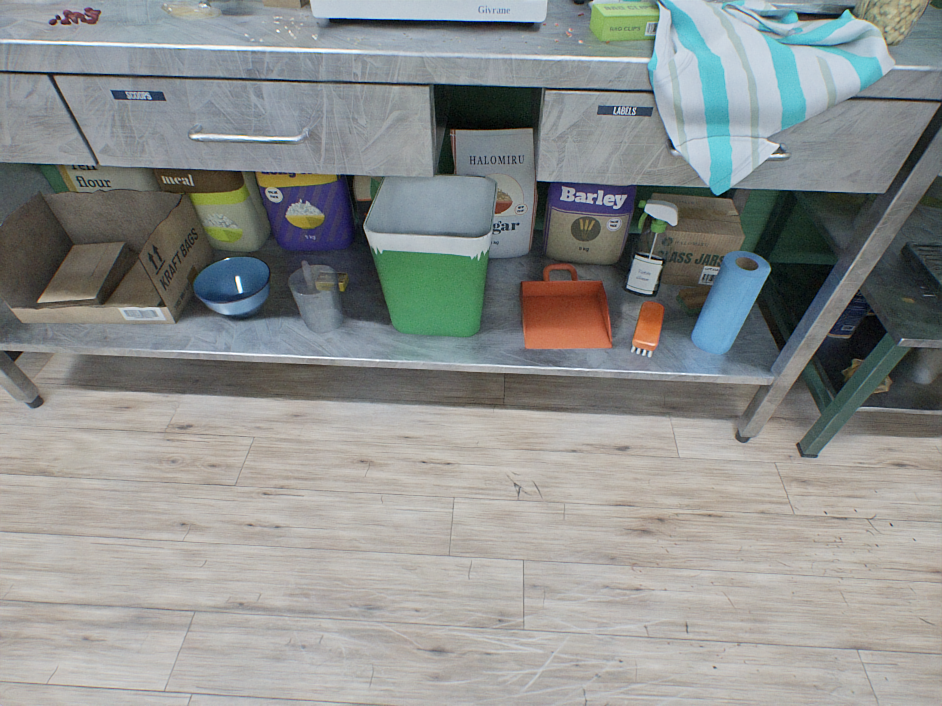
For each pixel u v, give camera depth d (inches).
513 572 43.62
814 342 41.89
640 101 28.41
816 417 54.70
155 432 52.63
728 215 51.49
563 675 38.61
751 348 48.13
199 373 57.86
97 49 27.66
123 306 49.37
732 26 26.78
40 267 51.17
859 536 46.05
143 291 50.87
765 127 27.93
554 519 46.80
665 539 45.67
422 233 50.15
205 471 49.72
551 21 30.71
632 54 27.08
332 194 52.67
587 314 50.82
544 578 43.31
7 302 47.54
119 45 27.49
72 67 28.38
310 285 53.49
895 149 29.58
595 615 41.42
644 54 27.10
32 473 49.37
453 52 27.04
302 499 47.86
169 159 32.24
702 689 38.10
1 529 45.65
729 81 26.56
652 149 30.28
